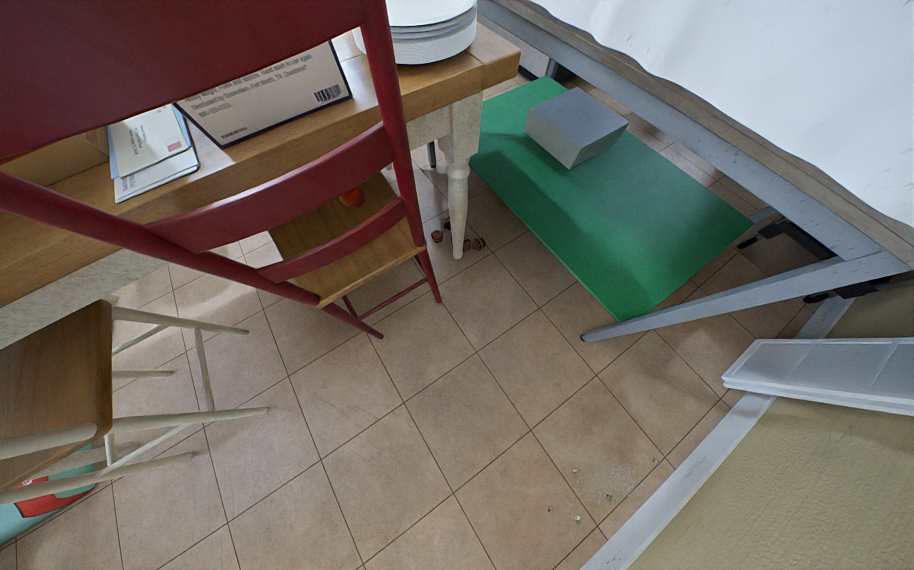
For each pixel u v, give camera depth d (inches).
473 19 13.19
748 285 15.57
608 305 29.83
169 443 32.21
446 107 17.12
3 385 18.50
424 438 32.29
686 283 40.56
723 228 34.13
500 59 14.42
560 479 30.30
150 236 8.60
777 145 10.37
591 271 31.68
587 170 38.71
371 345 37.19
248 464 31.26
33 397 18.15
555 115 37.88
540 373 35.32
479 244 41.49
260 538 28.27
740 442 28.46
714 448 29.49
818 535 17.56
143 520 28.87
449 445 31.94
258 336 37.91
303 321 38.79
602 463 30.88
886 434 19.86
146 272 14.39
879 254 9.92
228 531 28.52
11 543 27.69
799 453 23.32
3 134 4.62
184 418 23.38
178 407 33.98
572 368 35.52
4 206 5.59
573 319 38.39
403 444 32.05
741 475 25.18
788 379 28.16
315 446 32.03
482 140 41.69
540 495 29.69
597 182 37.70
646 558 24.06
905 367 21.53
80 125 5.05
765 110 10.16
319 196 10.74
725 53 10.31
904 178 8.10
